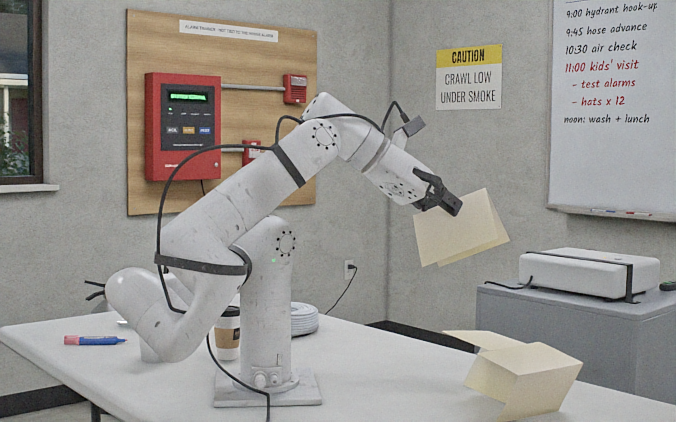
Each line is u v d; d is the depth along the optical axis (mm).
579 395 1411
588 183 3697
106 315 2028
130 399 1371
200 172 3729
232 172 3954
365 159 1297
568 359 1282
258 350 1391
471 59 4207
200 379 1498
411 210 4612
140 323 1145
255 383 1352
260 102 4037
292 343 1778
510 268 4090
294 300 4315
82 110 3415
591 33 3636
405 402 1378
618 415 1302
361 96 4537
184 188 3774
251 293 1385
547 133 3850
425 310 4568
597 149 3650
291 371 1519
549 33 3806
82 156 3432
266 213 1199
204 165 3741
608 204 3622
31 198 3290
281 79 4116
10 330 1843
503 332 2122
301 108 4221
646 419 1280
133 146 3575
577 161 3736
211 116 3743
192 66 3751
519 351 1318
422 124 1352
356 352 1707
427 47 4446
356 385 1474
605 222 3653
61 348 1696
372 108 4603
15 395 3298
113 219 3556
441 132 4403
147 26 3573
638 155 3492
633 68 3485
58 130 3348
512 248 4074
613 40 3551
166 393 1409
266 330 1386
